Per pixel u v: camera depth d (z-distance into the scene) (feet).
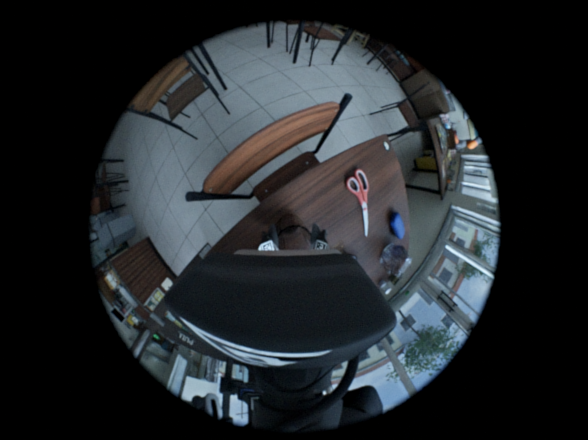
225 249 0.994
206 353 0.800
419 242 1.759
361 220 1.079
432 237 1.444
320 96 2.116
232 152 0.538
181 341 0.587
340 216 1.031
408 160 3.218
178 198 2.670
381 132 2.715
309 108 0.481
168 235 2.994
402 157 3.154
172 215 2.797
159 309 0.641
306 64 1.229
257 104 2.072
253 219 0.940
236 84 1.441
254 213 0.925
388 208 1.086
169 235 3.007
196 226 3.161
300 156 1.663
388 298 1.545
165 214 2.687
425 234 1.697
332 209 0.999
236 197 1.298
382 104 2.063
